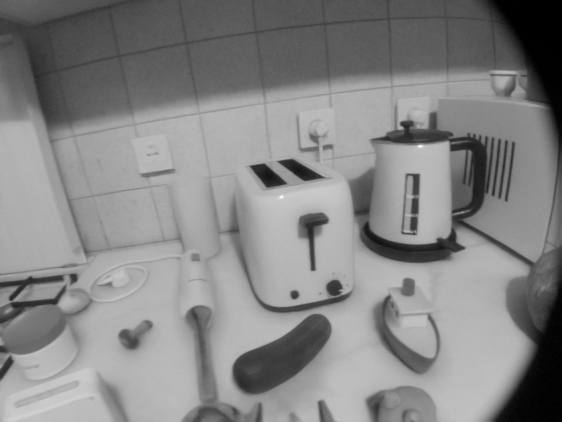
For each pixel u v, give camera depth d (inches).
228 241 27.85
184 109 25.62
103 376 14.88
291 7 22.94
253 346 15.58
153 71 24.44
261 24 23.37
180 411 12.52
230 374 14.10
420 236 19.66
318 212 15.46
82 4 20.36
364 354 13.86
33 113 22.23
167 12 22.83
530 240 16.44
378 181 21.24
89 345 17.26
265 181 23.36
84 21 22.76
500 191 18.71
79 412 8.99
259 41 23.85
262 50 24.11
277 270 16.40
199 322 15.73
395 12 23.07
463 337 13.39
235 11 22.97
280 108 25.82
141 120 25.84
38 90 24.53
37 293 27.58
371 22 23.38
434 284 17.56
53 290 27.76
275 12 23.06
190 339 16.75
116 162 27.08
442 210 19.17
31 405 8.61
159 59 24.12
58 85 24.49
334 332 15.56
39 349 14.38
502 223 18.89
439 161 18.27
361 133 26.76
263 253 16.41
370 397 11.69
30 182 25.18
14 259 27.45
